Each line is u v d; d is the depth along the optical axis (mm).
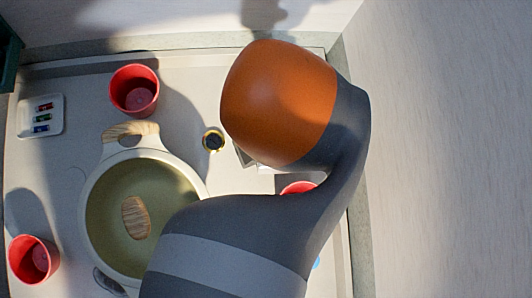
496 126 328
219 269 236
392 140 569
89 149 739
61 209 700
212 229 254
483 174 353
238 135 345
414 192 506
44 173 710
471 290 360
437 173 446
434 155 452
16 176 696
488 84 335
